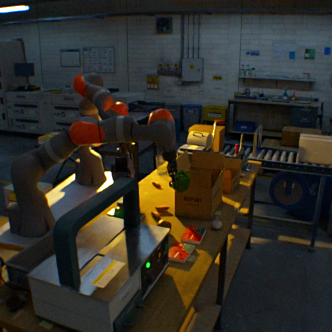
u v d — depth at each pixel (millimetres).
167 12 7395
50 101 7105
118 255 1346
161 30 7888
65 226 1102
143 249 1390
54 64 9219
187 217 2122
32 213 1891
